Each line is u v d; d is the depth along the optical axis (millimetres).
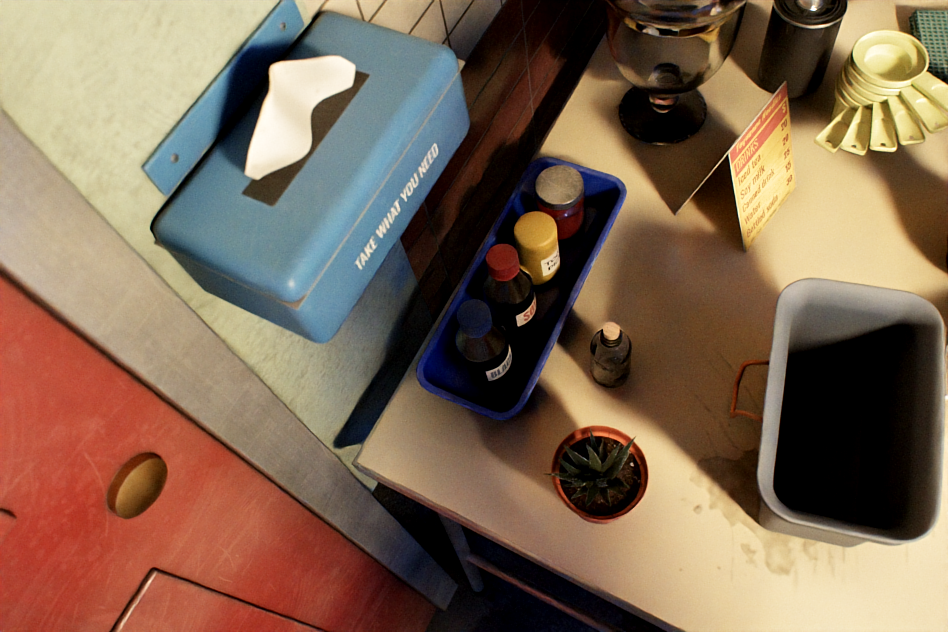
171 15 454
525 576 1422
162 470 532
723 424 771
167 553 592
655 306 841
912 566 688
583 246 884
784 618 684
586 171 887
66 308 402
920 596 675
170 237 489
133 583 567
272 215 481
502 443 794
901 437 640
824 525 584
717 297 835
